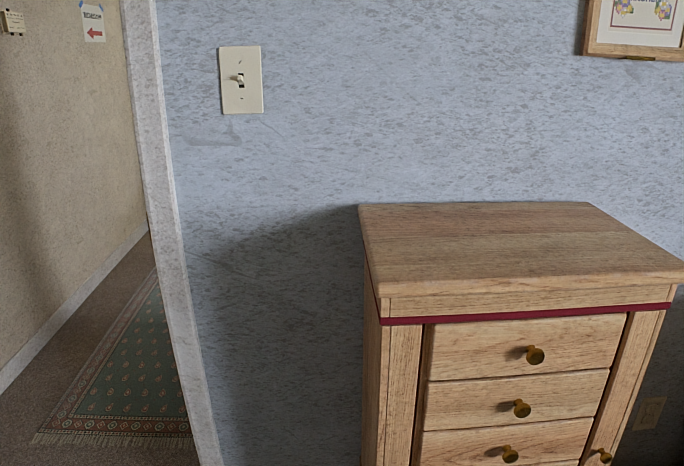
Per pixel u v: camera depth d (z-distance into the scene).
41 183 2.045
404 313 0.581
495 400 0.645
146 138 0.763
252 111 0.761
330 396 1.007
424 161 0.812
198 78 0.740
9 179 1.808
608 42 0.733
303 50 0.732
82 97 2.422
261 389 0.992
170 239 0.831
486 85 0.765
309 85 0.754
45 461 1.400
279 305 0.912
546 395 0.648
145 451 1.467
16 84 1.842
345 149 0.798
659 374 1.040
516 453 0.664
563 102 0.780
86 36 2.434
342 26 0.720
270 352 0.955
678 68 0.761
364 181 0.822
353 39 0.729
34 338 1.934
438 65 0.750
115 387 1.757
